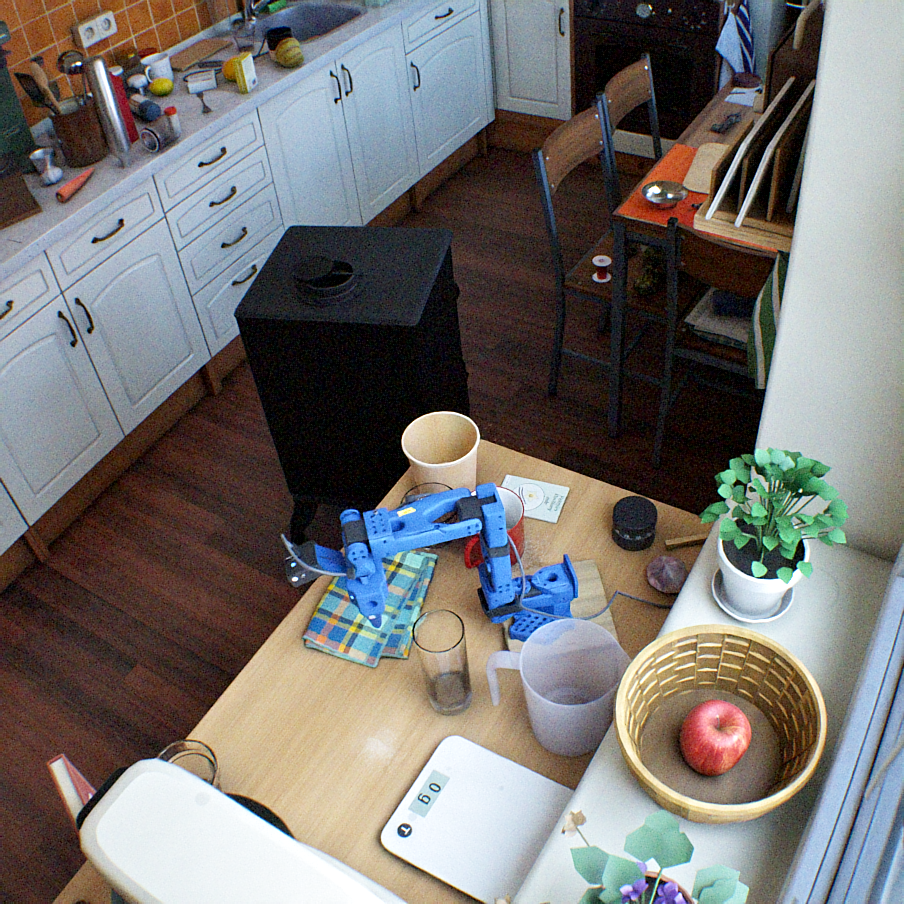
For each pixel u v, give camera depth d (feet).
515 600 3.830
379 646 4.028
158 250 8.198
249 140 8.752
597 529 4.444
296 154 9.448
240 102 8.420
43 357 7.412
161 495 8.704
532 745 3.663
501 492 4.316
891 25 2.344
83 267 7.484
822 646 3.460
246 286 9.471
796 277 3.081
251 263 9.432
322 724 3.798
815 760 2.806
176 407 9.372
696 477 8.350
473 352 9.871
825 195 2.818
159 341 8.604
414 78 10.836
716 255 6.446
